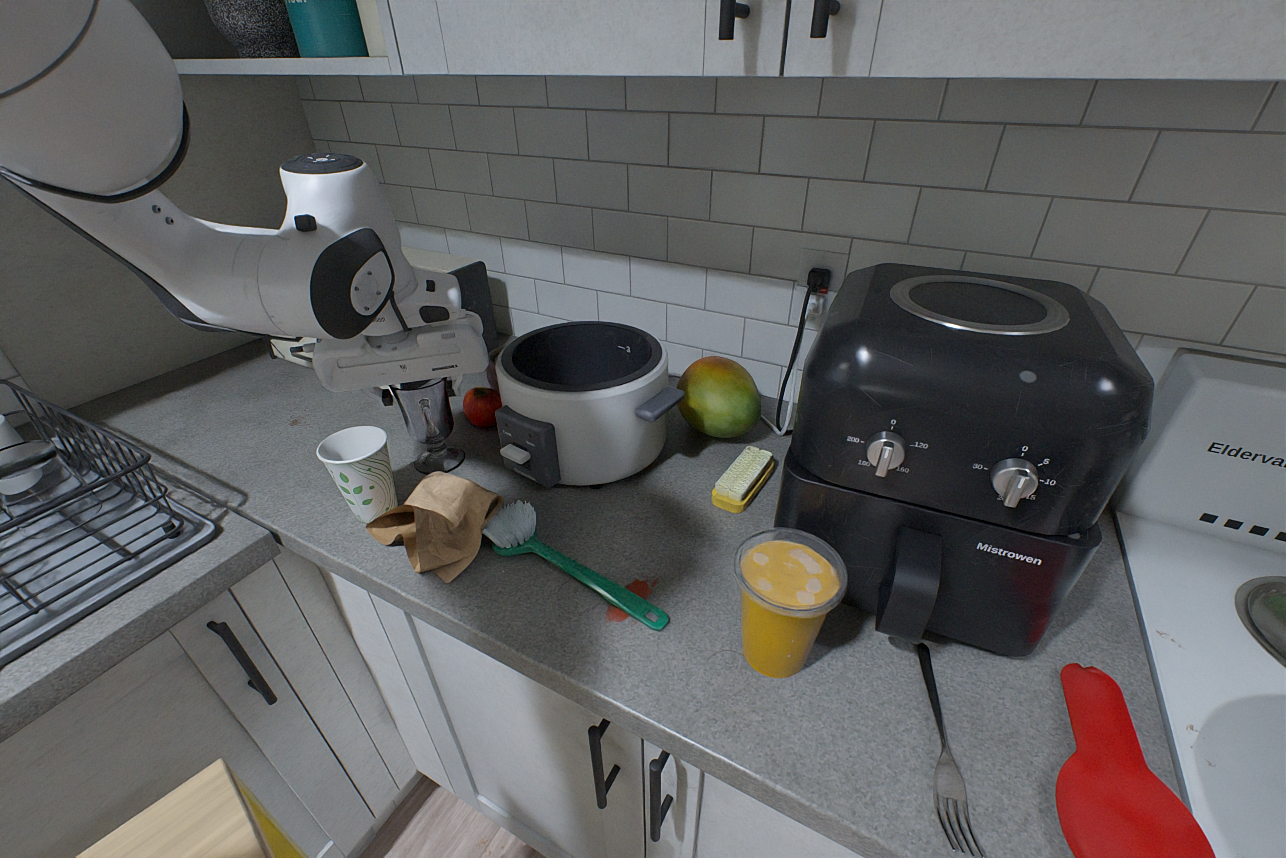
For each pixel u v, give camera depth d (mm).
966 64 408
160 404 982
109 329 996
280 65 721
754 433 900
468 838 1212
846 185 773
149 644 657
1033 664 553
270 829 546
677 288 977
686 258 941
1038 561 472
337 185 496
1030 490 429
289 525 723
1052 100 632
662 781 649
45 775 606
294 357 1095
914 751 483
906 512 499
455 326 675
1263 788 454
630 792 710
